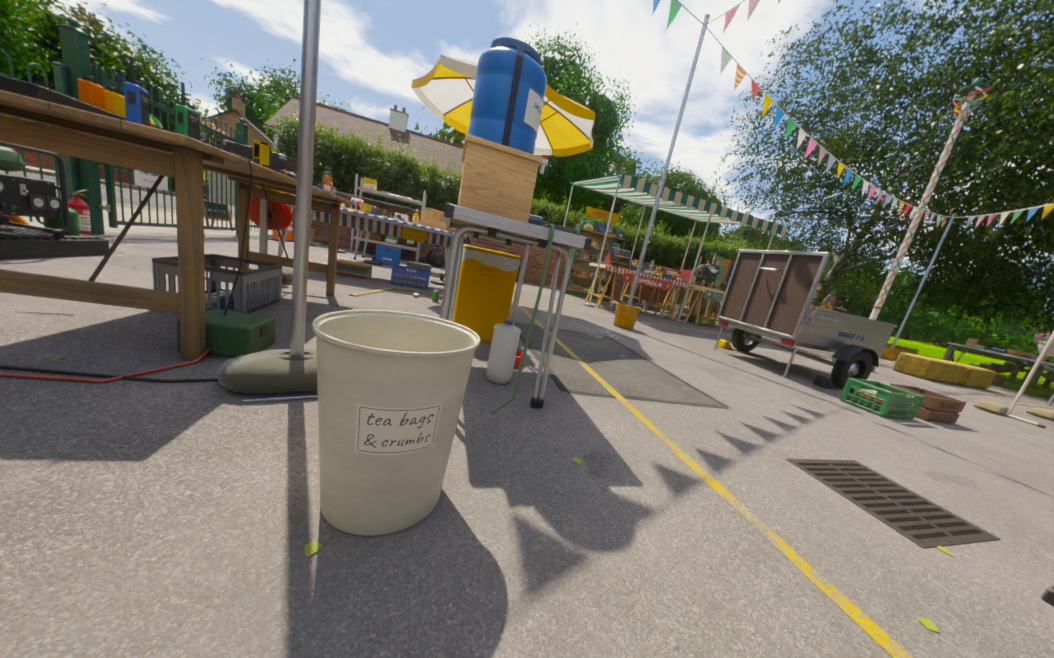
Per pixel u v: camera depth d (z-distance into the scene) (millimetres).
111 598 490
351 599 554
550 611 602
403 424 611
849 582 818
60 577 502
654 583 703
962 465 1809
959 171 7243
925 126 7370
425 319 843
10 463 666
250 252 2404
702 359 3218
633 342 3340
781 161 11461
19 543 534
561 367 2037
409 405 603
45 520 576
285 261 2475
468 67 2929
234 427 906
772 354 4615
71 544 548
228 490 709
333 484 644
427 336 848
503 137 1175
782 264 3262
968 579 919
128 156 1022
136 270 2187
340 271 3653
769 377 3040
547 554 718
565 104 3180
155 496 662
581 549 749
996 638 746
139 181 3353
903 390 2654
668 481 1082
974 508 1342
